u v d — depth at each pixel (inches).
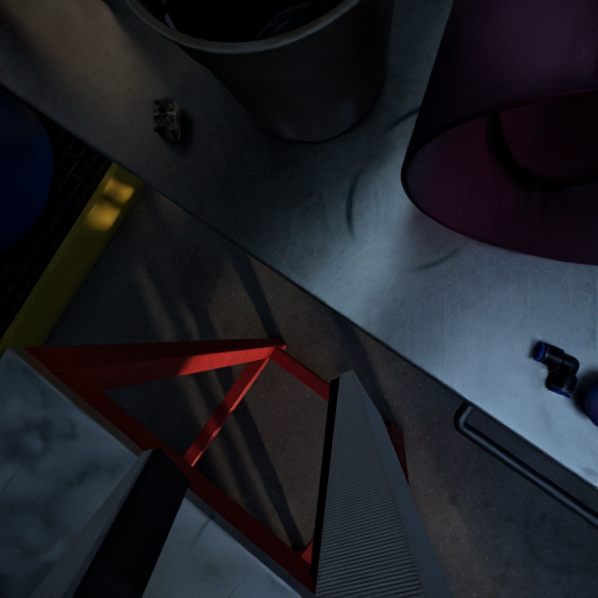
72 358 17.21
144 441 15.28
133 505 2.92
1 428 15.01
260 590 13.11
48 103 16.76
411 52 14.31
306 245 14.65
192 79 15.70
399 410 48.17
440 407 47.40
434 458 47.26
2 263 52.37
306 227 14.68
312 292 14.54
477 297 13.58
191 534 13.59
